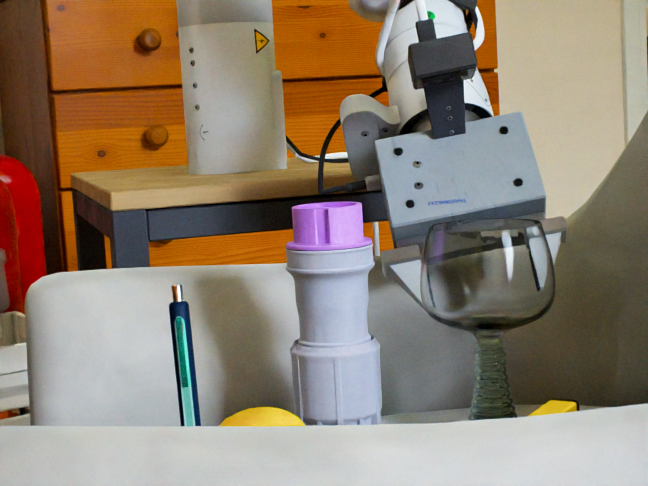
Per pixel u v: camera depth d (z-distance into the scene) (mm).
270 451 458
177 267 945
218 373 911
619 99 3065
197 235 1038
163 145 2074
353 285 802
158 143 2064
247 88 1176
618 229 951
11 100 2323
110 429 469
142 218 1022
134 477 449
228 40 1167
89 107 2050
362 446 463
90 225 1346
